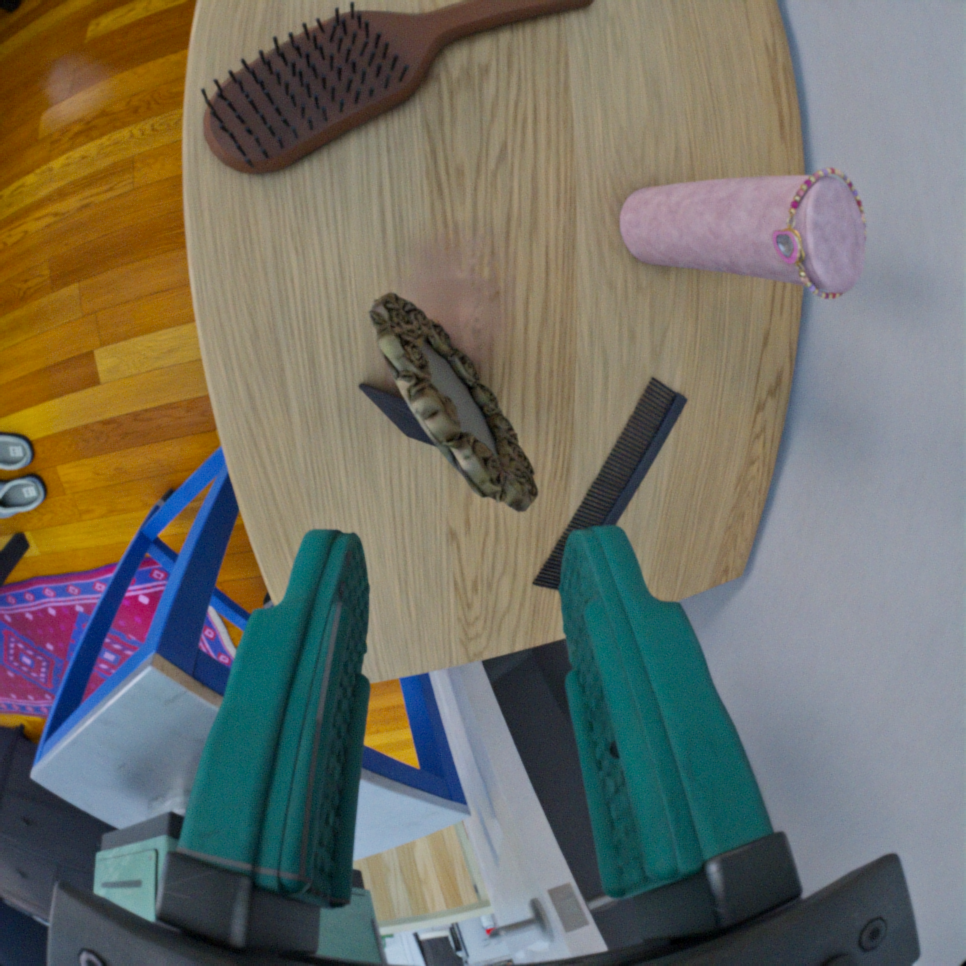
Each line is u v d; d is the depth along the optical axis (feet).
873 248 0.723
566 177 0.686
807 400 1.079
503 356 0.807
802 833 1.007
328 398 0.750
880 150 0.569
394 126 0.576
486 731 1.639
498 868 1.767
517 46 0.545
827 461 1.039
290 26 0.429
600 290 0.800
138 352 2.532
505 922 1.909
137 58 1.471
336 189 0.601
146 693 0.801
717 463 1.086
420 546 0.933
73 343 2.297
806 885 0.884
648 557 1.155
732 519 1.207
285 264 0.632
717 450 1.066
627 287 0.811
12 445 2.301
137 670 0.805
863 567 0.931
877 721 0.817
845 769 0.898
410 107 0.566
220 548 1.331
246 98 0.429
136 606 3.301
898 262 0.664
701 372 0.947
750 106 0.675
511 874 1.452
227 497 1.562
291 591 0.241
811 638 1.125
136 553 2.277
